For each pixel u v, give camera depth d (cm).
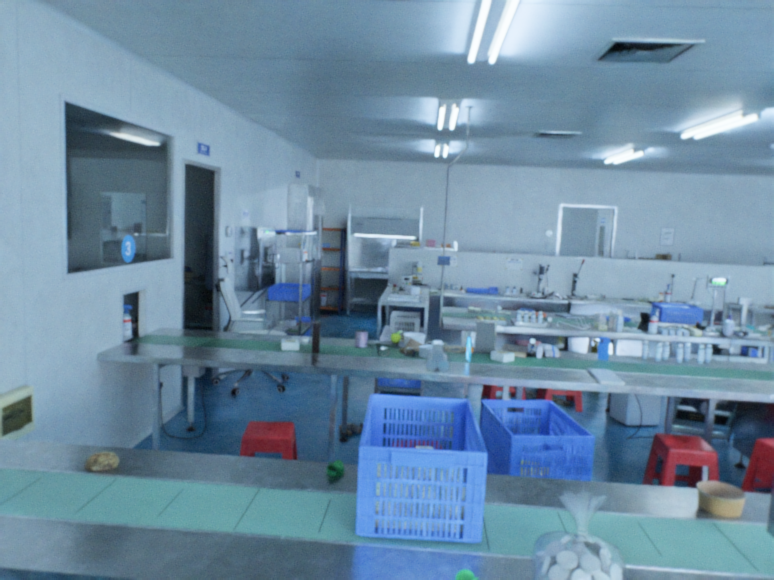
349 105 573.2
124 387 429.1
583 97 491.2
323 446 456.2
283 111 623.5
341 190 1105.7
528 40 346.3
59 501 193.7
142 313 455.6
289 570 161.9
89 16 338.9
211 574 158.5
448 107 534.7
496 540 182.0
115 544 170.5
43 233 329.6
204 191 870.7
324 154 1040.8
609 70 403.8
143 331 457.2
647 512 204.5
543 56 377.6
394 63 411.0
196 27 350.3
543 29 325.7
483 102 530.0
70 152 877.9
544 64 396.2
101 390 398.3
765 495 222.2
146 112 440.0
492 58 362.0
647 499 214.4
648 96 476.7
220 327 625.5
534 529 189.6
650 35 327.6
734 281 814.4
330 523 187.6
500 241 1096.3
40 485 204.1
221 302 624.5
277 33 354.8
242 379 582.1
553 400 601.4
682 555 178.3
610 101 501.9
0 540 169.9
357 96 528.9
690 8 285.5
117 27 357.3
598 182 1072.7
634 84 439.5
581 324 582.5
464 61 397.8
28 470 215.1
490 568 167.1
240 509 193.9
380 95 520.1
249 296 667.4
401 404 227.8
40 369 333.3
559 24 316.5
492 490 216.0
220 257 579.7
